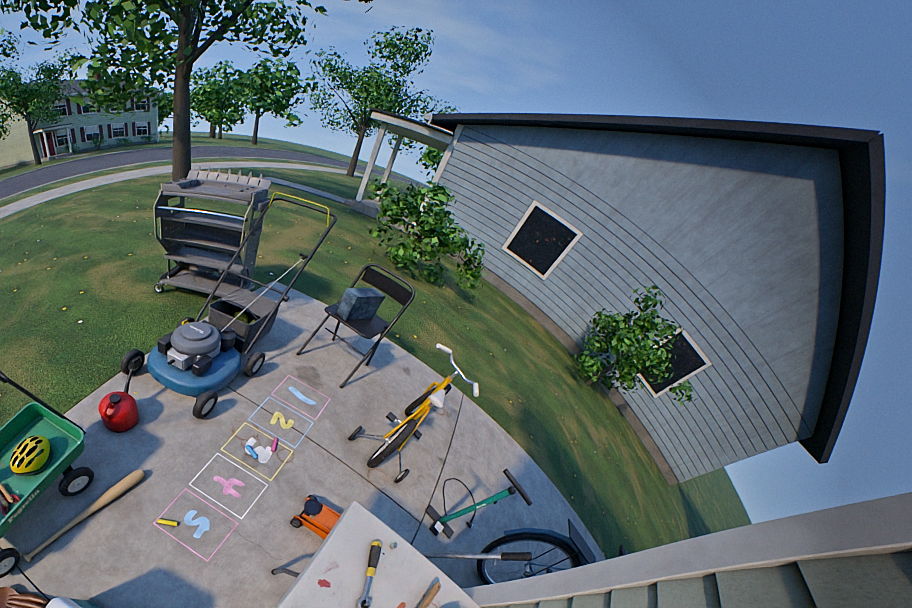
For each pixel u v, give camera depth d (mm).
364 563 710
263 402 1807
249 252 1757
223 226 1530
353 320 1544
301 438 1713
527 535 980
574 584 382
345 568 705
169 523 1490
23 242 3010
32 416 1431
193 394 1716
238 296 1767
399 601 669
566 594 393
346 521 753
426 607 625
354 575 698
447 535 1481
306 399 1830
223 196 1308
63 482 1383
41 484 1245
